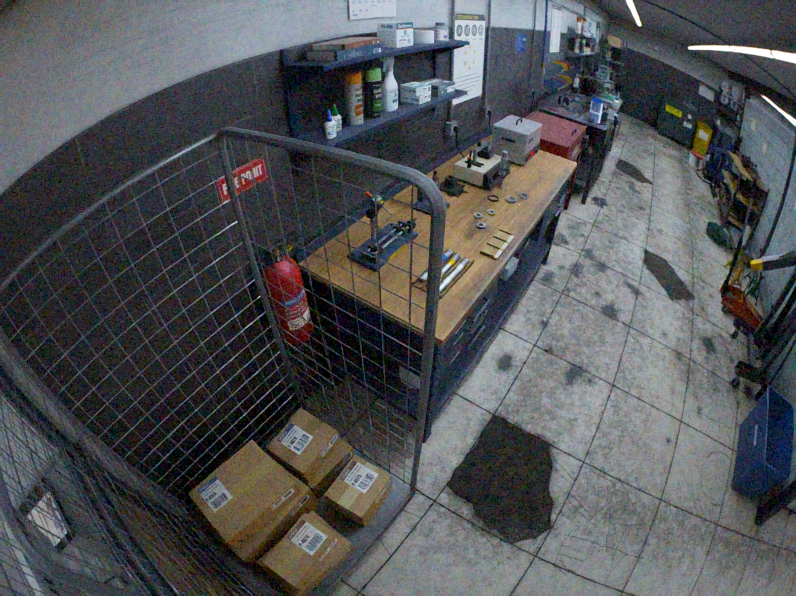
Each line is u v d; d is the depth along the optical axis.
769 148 2.460
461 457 1.864
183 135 0.912
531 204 1.884
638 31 5.223
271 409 1.874
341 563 1.324
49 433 0.691
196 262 1.160
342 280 1.488
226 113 0.994
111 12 0.493
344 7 1.110
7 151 0.443
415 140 1.905
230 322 1.406
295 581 1.083
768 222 2.597
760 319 2.254
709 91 4.855
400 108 1.464
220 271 1.265
